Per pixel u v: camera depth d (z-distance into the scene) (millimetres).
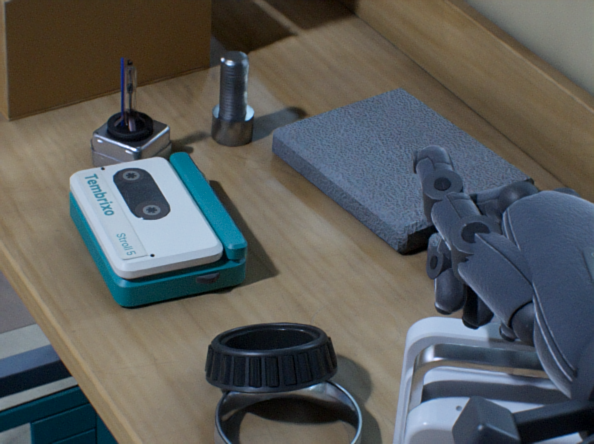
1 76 1140
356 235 1060
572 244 667
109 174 1044
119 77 1189
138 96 1193
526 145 1153
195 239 990
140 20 1172
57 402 1912
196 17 1200
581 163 1100
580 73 1105
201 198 1028
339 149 1106
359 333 975
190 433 893
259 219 1069
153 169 1052
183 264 978
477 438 554
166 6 1179
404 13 1253
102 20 1153
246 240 1049
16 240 1034
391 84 1229
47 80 1153
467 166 1097
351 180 1074
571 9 1095
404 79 1237
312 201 1090
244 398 910
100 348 949
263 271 1022
